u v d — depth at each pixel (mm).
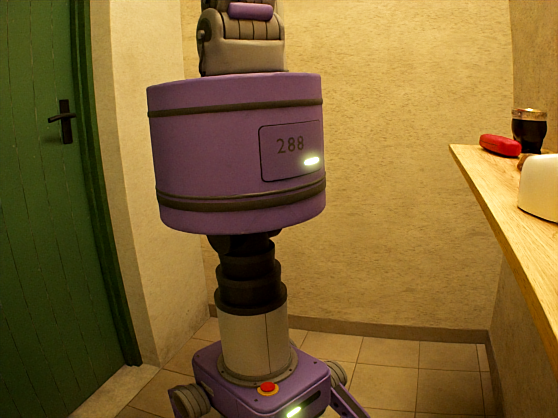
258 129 627
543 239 325
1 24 896
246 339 831
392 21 1295
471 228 1415
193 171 648
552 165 356
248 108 612
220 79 597
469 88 1277
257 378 857
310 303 1732
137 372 1496
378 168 1472
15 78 987
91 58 1212
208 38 658
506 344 1187
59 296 1212
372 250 1571
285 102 634
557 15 708
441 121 1345
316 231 1626
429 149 1389
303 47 1427
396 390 1328
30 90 1050
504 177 583
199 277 1826
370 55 1359
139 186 1389
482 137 859
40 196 1130
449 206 1422
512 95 1229
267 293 825
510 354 1116
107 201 1357
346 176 1521
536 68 933
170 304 1600
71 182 1259
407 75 1338
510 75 1210
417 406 1231
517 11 1041
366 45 1352
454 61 1267
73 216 1276
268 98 620
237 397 829
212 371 910
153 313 1487
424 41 1281
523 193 404
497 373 1221
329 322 1719
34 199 1107
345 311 1688
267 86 614
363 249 1582
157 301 1512
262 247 822
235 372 874
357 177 1508
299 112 659
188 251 1728
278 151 647
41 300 1135
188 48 1572
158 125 668
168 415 1261
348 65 1396
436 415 1173
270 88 617
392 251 1545
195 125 623
